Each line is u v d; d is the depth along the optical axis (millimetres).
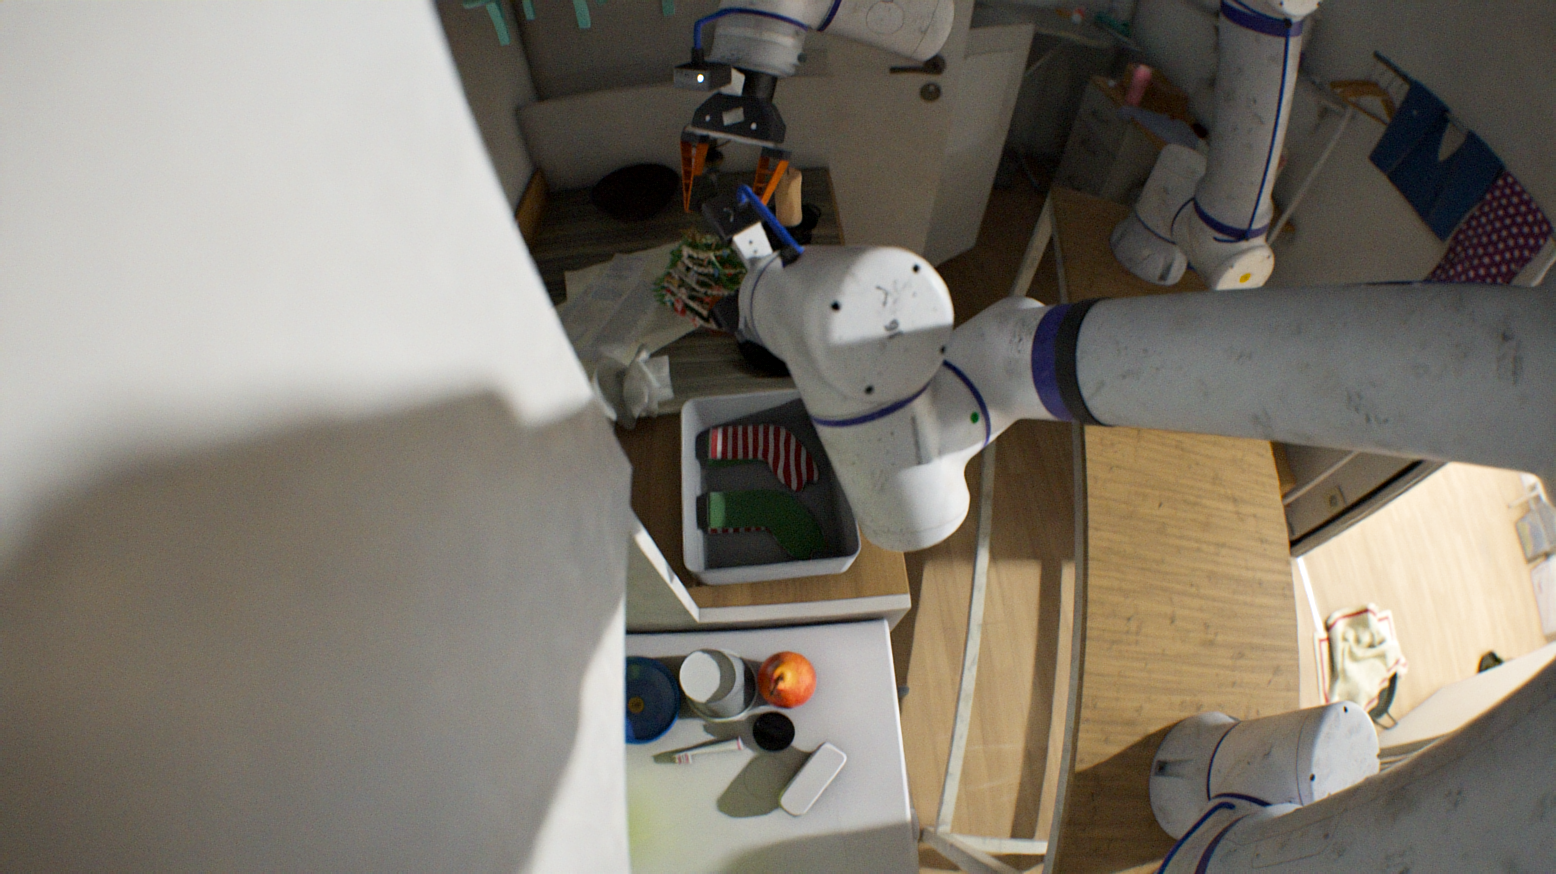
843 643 669
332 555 82
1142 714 650
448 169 122
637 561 435
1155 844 555
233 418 59
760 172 570
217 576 53
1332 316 203
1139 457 854
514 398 172
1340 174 1111
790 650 664
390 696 92
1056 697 1392
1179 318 293
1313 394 217
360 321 93
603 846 194
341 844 64
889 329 326
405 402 110
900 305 323
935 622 1508
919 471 411
